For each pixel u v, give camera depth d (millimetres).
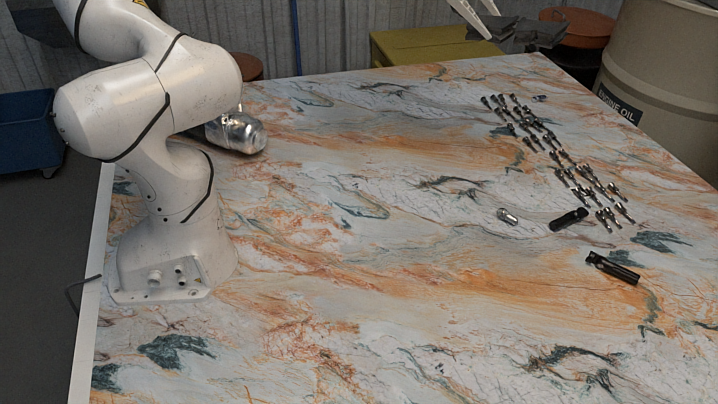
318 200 1049
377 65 2476
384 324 819
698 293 888
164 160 691
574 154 1210
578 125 1313
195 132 1162
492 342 798
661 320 840
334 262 918
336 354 773
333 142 1214
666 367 771
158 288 842
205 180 762
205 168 760
